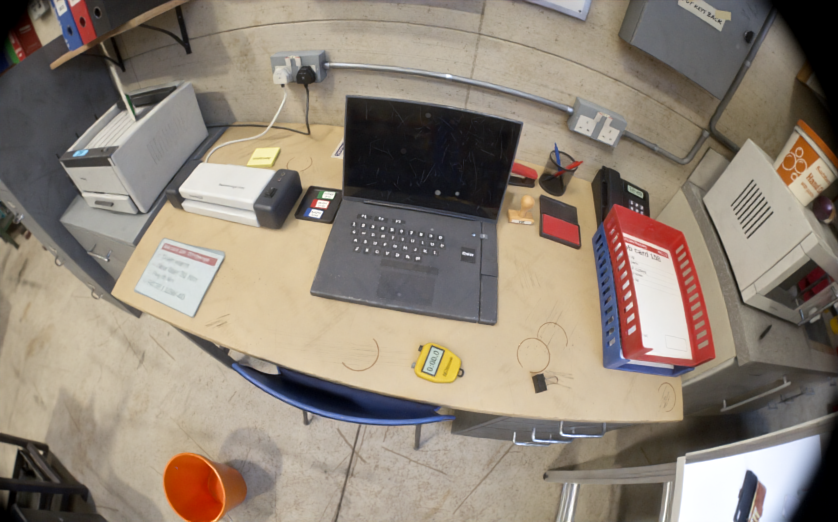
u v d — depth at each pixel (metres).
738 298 0.450
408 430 1.128
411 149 0.595
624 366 0.529
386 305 0.563
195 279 0.578
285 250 0.635
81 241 0.764
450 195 0.648
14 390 0.827
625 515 0.876
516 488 1.001
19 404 0.798
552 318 0.587
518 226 0.706
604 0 0.395
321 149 0.815
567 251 0.679
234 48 0.670
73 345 1.102
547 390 0.510
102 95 0.704
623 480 0.575
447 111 0.536
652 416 0.471
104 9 0.283
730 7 0.207
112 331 1.195
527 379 0.521
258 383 0.432
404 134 0.577
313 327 0.553
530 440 1.008
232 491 0.784
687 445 1.019
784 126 0.346
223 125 0.884
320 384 0.757
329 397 0.716
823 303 0.293
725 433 1.012
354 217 0.662
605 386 0.511
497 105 0.730
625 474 0.589
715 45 0.294
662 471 0.460
